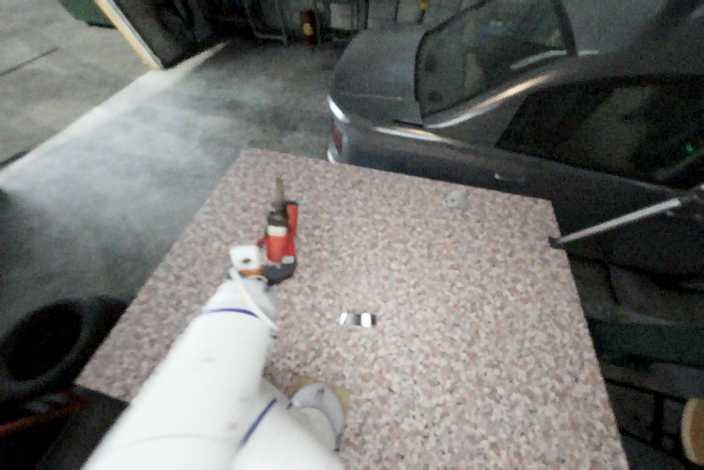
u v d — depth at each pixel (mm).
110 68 3250
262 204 910
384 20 3355
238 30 3903
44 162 2246
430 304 710
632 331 1254
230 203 912
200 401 141
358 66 1176
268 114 2691
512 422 562
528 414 570
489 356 636
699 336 1013
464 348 646
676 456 876
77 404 1118
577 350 645
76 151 2332
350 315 664
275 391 434
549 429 555
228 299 220
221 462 132
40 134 2471
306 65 3335
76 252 1738
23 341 1157
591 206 1016
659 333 1145
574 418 566
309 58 3452
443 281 749
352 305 706
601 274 1673
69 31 3926
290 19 3655
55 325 1267
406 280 750
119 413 1237
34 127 2534
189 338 180
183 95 2894
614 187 913
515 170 963
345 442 540
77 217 1907
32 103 2779
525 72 761
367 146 1074
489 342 655
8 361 1046
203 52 3536
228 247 809
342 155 1253
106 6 2567
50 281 1619
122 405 576
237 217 877
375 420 562
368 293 726
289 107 2769
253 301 216
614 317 1383
